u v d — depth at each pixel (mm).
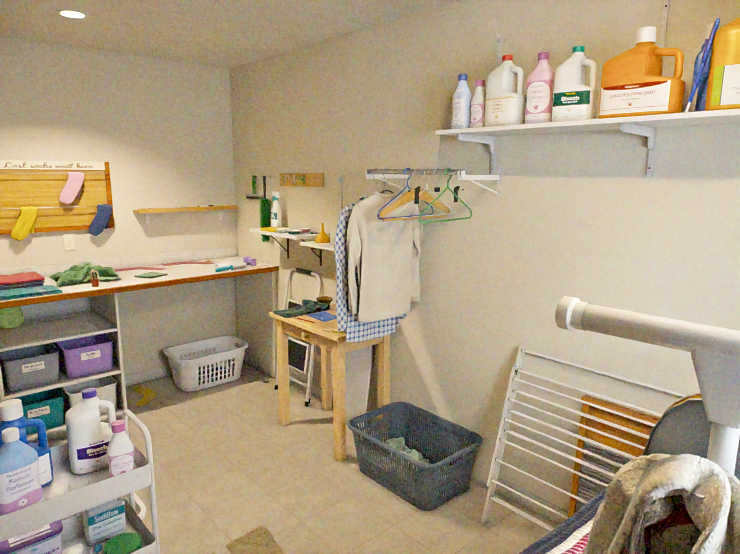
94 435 1727
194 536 2366
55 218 3538
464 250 2681
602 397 2163
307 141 3556
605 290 2167
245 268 3900
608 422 2152
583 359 2275
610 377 2196
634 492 504
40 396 3494
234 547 2292
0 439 1557
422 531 2407
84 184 3624
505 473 2660
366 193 3180
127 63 3709
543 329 2401
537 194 2342
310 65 3432
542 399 2368
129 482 1627
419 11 2698
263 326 4223
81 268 3568
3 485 1447
